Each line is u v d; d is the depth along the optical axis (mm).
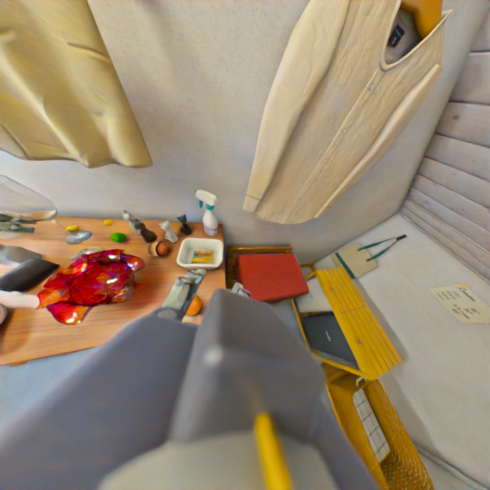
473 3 233
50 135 228
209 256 515
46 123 212
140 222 409
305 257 1462
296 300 1331
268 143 324
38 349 264
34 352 260
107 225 477
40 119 208
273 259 850
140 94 265
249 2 202
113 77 175
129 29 203
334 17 190
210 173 442
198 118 315
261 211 555
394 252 949
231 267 917
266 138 316
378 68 245
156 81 254
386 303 992
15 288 290
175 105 288
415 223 830
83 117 209
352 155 397
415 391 832
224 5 201
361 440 613
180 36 217
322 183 475
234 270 909
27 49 149
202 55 238
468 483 623
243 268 746
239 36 227
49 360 731
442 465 700
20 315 285
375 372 659
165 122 310
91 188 410
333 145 358
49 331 284
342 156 393
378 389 751
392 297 958
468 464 641
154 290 394
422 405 800
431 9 200
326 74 242
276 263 836
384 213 902
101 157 255
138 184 428
